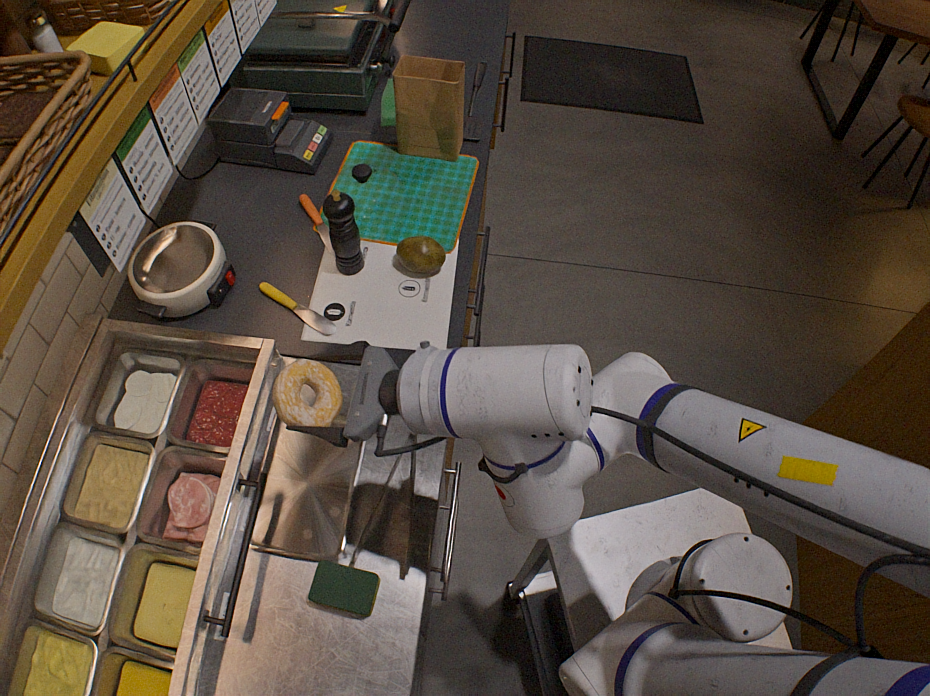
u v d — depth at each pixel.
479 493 1.897
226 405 1.103
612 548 1.076
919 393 1.297
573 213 2.518
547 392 0.591
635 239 2.453
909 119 2.321
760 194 2.626
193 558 0.913
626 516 1.108
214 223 1.194
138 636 0.892
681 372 2.135
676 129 2.839
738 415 0.582
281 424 1.035
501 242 2.426
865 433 1.519
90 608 0.902
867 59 3.390
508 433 0.626
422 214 1.289
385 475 0.995
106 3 0.742
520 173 2.635
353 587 0.869
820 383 2.118
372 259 1.227
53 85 0.671
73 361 1.013
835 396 1.710
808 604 1.651
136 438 1.017
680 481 1.923
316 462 1.002
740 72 3.152
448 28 1.687
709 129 2.854
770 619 0.745
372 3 1.435
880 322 2.272
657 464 0.662
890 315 2.293
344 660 0.840
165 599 0.920
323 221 1.275
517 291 2.303
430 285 1.195
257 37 1.325
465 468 1.939
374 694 0.816
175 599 0.922
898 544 0.373
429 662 1.628
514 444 0.634
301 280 1.197
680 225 2.503
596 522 1.102
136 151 0.734
